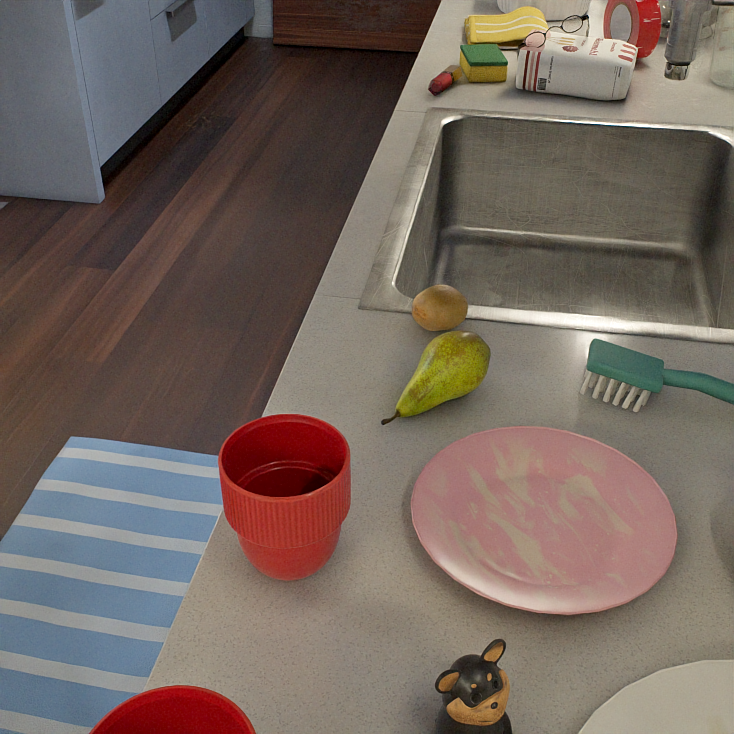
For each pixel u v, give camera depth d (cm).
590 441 73.3
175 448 215.0
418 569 65.3
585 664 58.9
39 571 183.5
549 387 82.7
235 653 59.5
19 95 301.0
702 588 64.0
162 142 363.9
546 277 136.1
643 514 67.3
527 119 135.3
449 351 77.8
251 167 344.6
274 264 285.3
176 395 231.4
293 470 65.3
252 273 280.8
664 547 64.3
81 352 246.5
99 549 188.5
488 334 89.6
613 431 77.7
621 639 60.5
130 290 272.5
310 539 59.2
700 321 126.2
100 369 240.3
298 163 347.7
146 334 253.6
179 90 398.7
